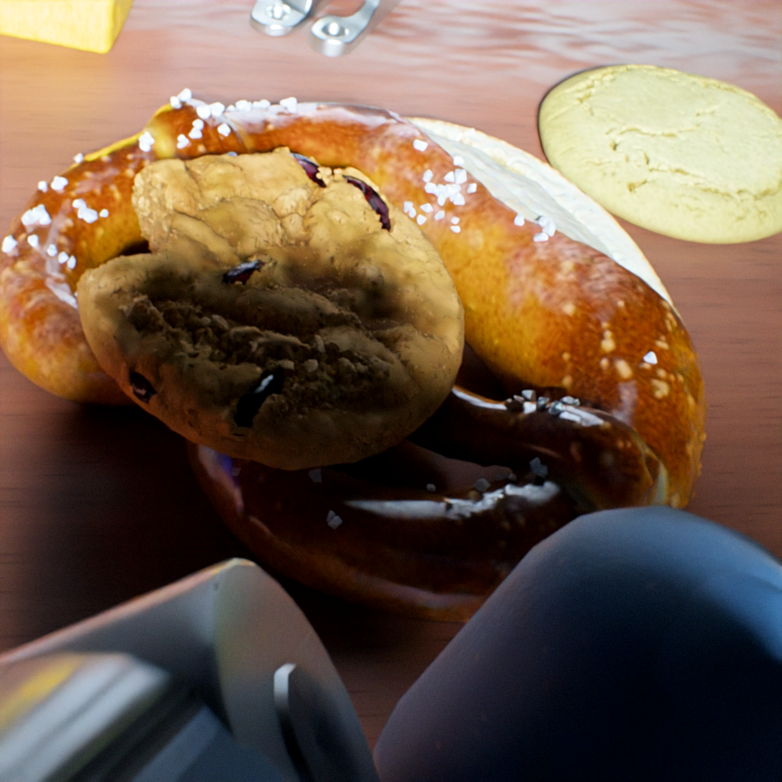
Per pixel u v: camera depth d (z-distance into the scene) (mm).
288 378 234
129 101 348
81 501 252
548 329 271
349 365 237
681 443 256
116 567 243
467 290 285
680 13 429
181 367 230
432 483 268
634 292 272
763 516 274
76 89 349
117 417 269
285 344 238
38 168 323
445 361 248
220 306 241
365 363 239
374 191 270
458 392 260
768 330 318
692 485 260
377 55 382
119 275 238
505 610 72
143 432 267
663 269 329
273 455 233
